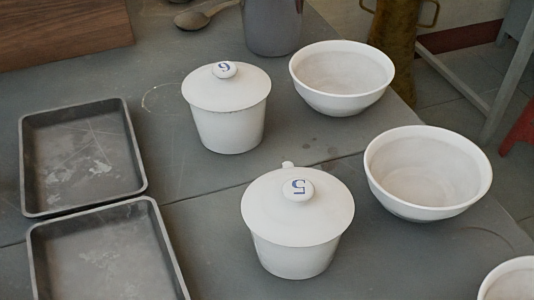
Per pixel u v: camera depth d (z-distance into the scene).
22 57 0.560
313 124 0.497
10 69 0.566
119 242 0.402
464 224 0.410
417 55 2.009
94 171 0.456
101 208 0.404
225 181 0.448
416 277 0.377
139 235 0.407
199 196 0.437
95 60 0.579
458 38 2.013
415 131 0.425
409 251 0.394
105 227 0.412
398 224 0.412
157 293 0.370
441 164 0.433
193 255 0.395
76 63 0.576
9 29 0.529
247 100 0.419
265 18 0.529
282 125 0.497
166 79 0.551
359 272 0.382
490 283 0.326
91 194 0.438
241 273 0.383
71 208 0.404
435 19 1.493
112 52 0.589
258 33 0.549
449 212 0.368
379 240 0.402
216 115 0.423
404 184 0.432
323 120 0.501
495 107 1.544
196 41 0.601
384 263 0.387
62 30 0.552
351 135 0.486
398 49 1.584
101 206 0.421
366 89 0.518
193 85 0.431
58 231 0.401
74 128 0.497
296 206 0.334
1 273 0.384
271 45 0.560
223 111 0.414
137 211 0.415
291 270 0.362
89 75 0.559
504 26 2.001
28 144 0.469
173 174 0.454
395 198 0.369
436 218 0.377
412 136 0.428
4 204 0.432
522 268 0.336
